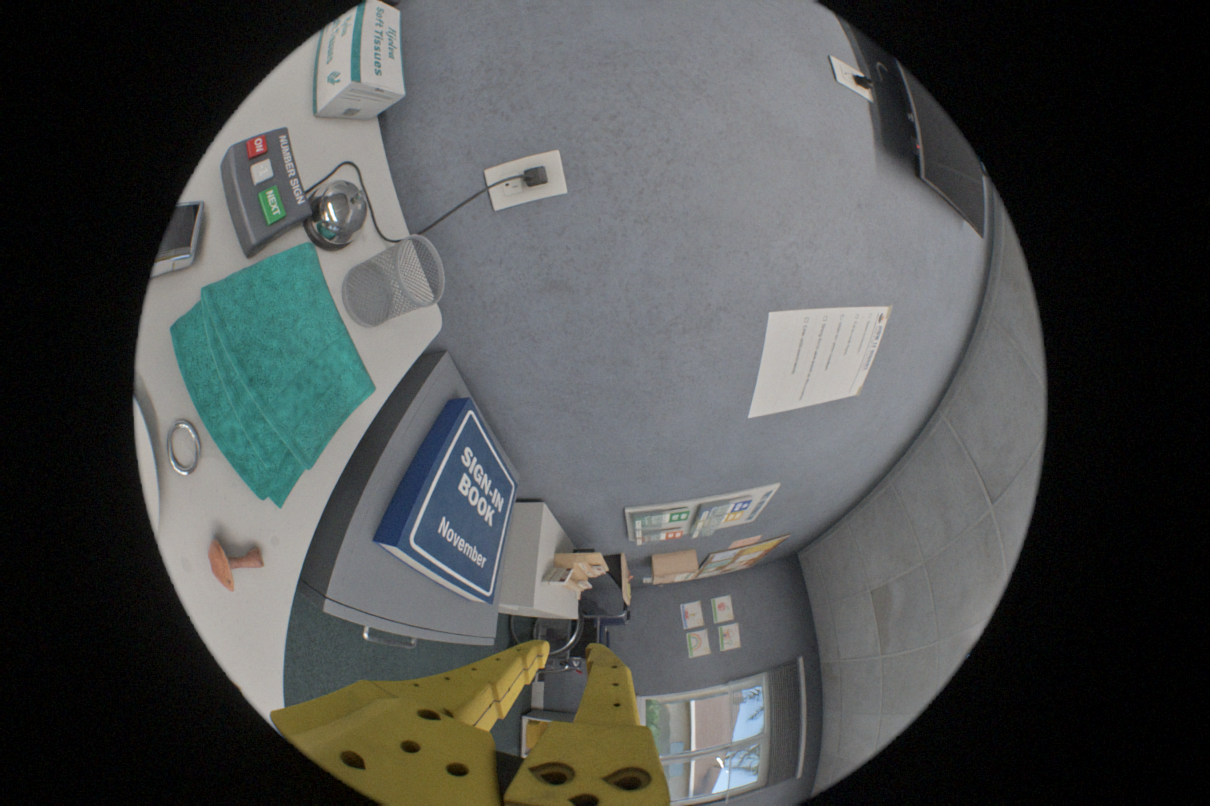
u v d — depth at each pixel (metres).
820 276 0.378
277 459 0.121
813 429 0.680
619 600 2.173
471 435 0.461
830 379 0.545
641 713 1.297
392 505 0.290
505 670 0.051
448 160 0.274
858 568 1.127
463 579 0.344
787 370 0.533
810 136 0.204
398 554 0.268
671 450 0.725
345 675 0.333
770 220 0.328
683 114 0.233
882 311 0.395
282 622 0.066
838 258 0.345
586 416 0.635
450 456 0.389
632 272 0.412
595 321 0.474
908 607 0.488
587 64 0.182
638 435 0.681
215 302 0.051
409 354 0.330
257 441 0.101
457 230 0.355
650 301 0.446
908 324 0.398
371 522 0.253
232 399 0.079
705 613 1.903
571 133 0.264
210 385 0.057
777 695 1.026
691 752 0.838
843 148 0.194
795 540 1.616
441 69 0.155
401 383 0.430
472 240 0.370
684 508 0.936
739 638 1.622
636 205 0.339
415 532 0.277
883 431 0.713
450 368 0.494
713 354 0.515
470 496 0.424
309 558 0.178
